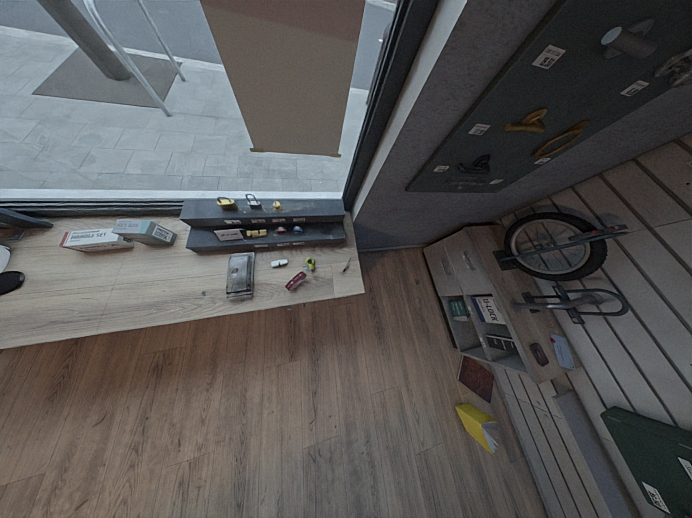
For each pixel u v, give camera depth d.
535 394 1.142
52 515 0.753
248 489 0.897
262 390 1.066
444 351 1.397
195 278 0.700
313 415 1.069
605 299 0.851
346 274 0.842
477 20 0.280
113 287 0.633
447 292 1.397
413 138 0.482
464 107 0.418
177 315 0.639
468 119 0.427
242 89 0.404
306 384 1.124
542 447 1.121
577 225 0.813
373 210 0.862
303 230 0.816
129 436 0.885
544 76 0.357
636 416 0.769
